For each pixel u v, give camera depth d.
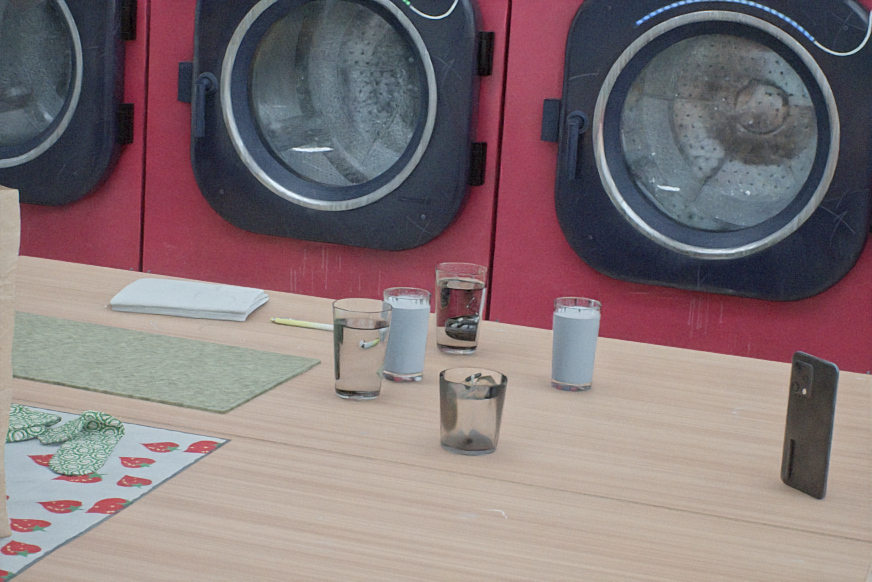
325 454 2.196
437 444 2.263
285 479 2.097
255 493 2.044
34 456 2.117
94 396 2.370
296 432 2.274
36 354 2.534
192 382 2.448
